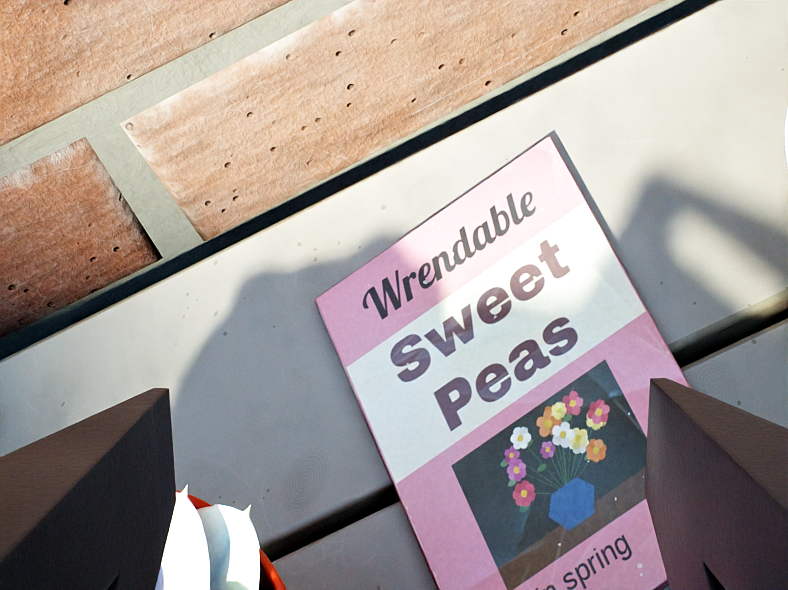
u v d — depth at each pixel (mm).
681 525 123
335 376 422
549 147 426
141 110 420
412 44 432
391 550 396
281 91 429
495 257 417
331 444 414
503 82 460
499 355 405
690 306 399
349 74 433
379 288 424
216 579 313
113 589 116
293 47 416
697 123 420
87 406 442
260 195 464
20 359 456
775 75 418
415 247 426
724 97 420
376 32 423
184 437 428
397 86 444
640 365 392
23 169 423
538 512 384
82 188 434
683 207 411
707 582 116
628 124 426
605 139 426
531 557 380
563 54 462
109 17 385
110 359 446
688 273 403
